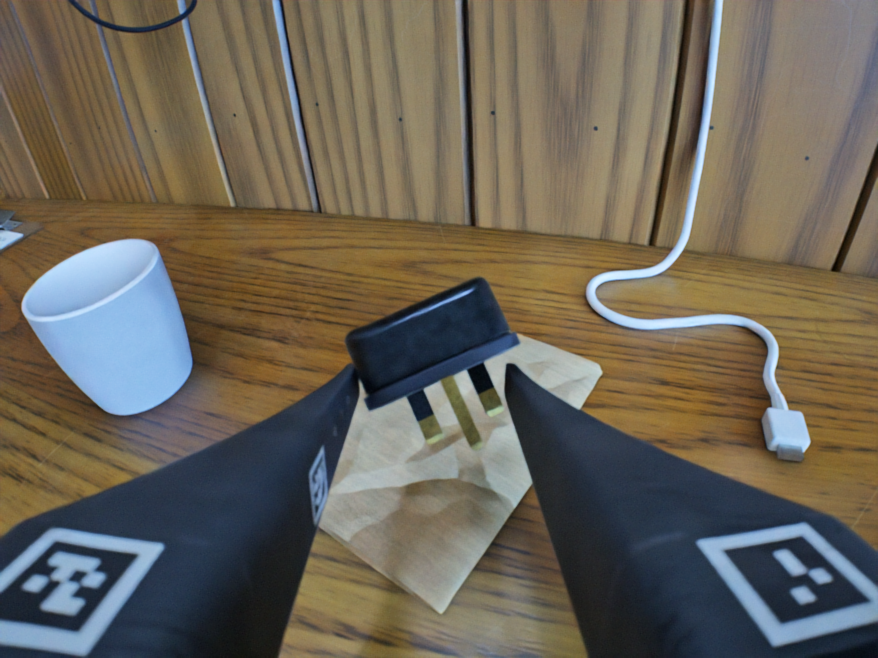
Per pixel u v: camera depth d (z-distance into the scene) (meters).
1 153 0.616
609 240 0.410
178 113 0.469
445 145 0.405
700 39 0.295
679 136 0.340
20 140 0.581
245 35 0.395
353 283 0.368
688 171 0.353
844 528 0.055
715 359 0.277
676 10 0.290
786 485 0.202
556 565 0.185
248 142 0.465
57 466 0.229
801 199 0.333
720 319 0.301
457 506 0.202
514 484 0.213
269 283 0.375
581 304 0.331
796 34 0.270
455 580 0.179
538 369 0.272
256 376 0.287
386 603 0.175
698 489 0.069
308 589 0.180
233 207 0.513
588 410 0.252
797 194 0.332
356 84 0.395
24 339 0.330
